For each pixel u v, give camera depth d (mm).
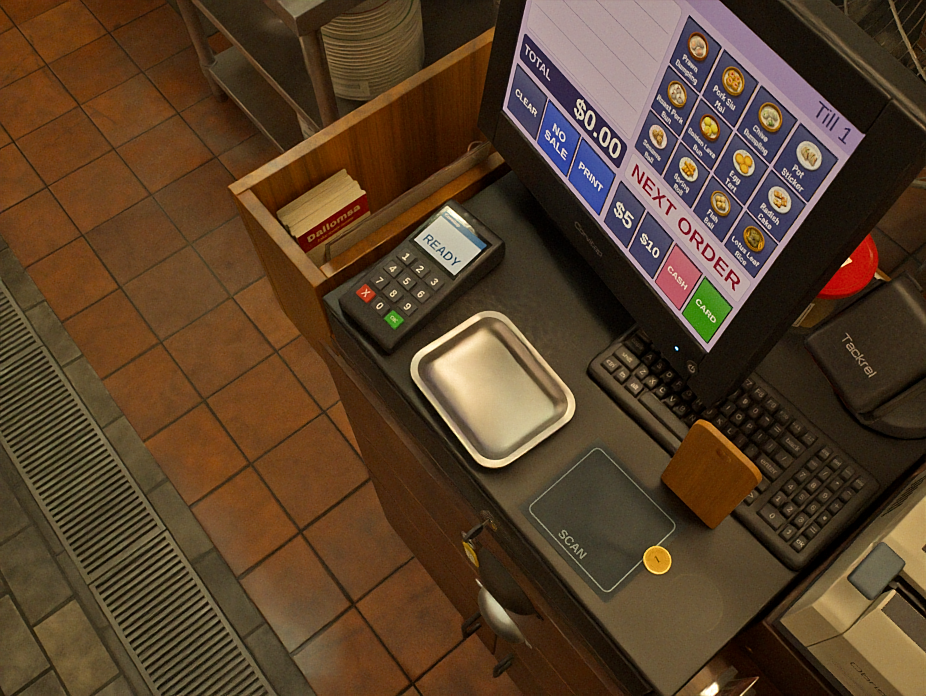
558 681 1113
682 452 708
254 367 2056
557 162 798
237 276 2168
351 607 1804
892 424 789
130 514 1890
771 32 531
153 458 1952
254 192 939
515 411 810
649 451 795
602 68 689
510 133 843
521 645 1202
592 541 757
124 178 2307
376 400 993
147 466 1942
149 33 2549
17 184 2297
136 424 1987
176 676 1739
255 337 2090
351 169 1026
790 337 849
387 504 1562
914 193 2288
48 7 2597
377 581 1826
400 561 1845
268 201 967
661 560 747
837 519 751
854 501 757
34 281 2160
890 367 574
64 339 2088
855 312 591
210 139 2368
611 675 813
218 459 1948
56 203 2269
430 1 1977
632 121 684
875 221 550
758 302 640
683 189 664
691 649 716
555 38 725
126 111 2412
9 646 1767
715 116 604
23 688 1732
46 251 2201
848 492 755
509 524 777
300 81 1866
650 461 791
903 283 579
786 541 743
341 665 1750
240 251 2202
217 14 1958
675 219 688
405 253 855
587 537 758
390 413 944
